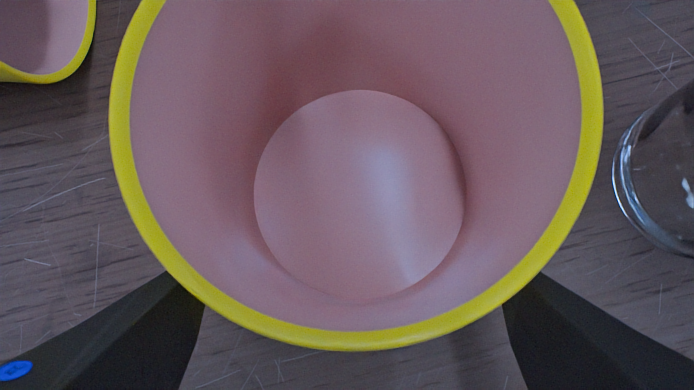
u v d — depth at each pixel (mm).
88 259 189
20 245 192
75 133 198
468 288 93
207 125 130
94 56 204
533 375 106
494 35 114
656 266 179
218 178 140
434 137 178
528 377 109
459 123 163
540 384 104
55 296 188
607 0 198
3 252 192
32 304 188
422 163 176
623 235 182
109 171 195
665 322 176
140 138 96
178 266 86
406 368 177
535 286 105
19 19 203
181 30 104
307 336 83
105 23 206
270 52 139
